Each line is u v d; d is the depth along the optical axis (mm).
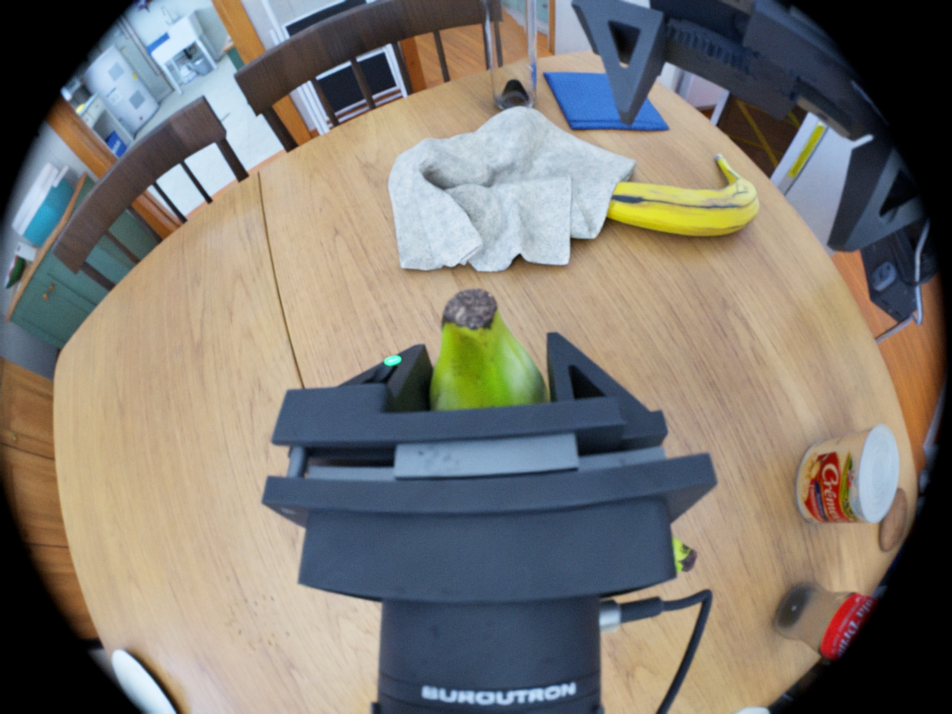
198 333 353
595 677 57
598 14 82
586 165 341
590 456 80
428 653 57
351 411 89
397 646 62
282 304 349
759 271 299
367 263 349
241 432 308
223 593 256
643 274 312
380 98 1474
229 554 270
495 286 324
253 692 215
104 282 458
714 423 262
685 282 305
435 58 1723
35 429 797
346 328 329
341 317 333
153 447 315
